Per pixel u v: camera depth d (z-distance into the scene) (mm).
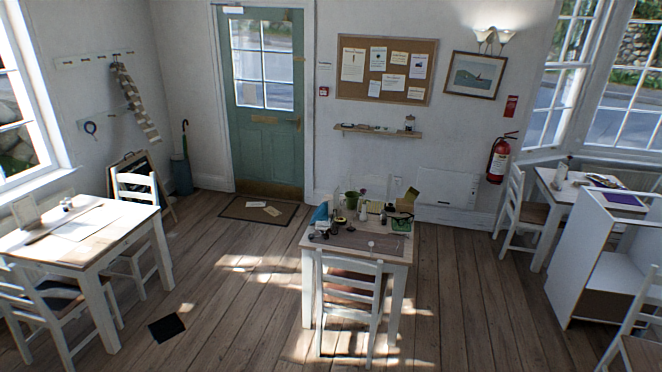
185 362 2307
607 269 2617
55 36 2696
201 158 4257
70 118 2911
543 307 2832
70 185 2994
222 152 4115
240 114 3880
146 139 3796
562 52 3181
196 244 3421
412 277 3102
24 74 2620
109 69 3216
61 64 2753
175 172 4097
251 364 2311
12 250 2083
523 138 3348
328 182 3993
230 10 3364
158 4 3552
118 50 3259
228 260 3226
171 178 4266
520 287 3031
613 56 3229
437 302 2849
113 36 3208
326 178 3977
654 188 3117
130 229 2313
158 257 2697
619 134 3540
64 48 2778
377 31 3192
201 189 4408
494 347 2483
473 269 3222
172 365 2284
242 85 3746
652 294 2394
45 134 2836
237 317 2650
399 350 2440
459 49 3101
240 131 3985
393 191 3853
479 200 3668
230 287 2924
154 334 2487
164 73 3875
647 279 1927
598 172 3587
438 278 3113
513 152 3380
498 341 2529
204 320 2615
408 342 2500
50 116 2768
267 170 4116
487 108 3259
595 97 3396
